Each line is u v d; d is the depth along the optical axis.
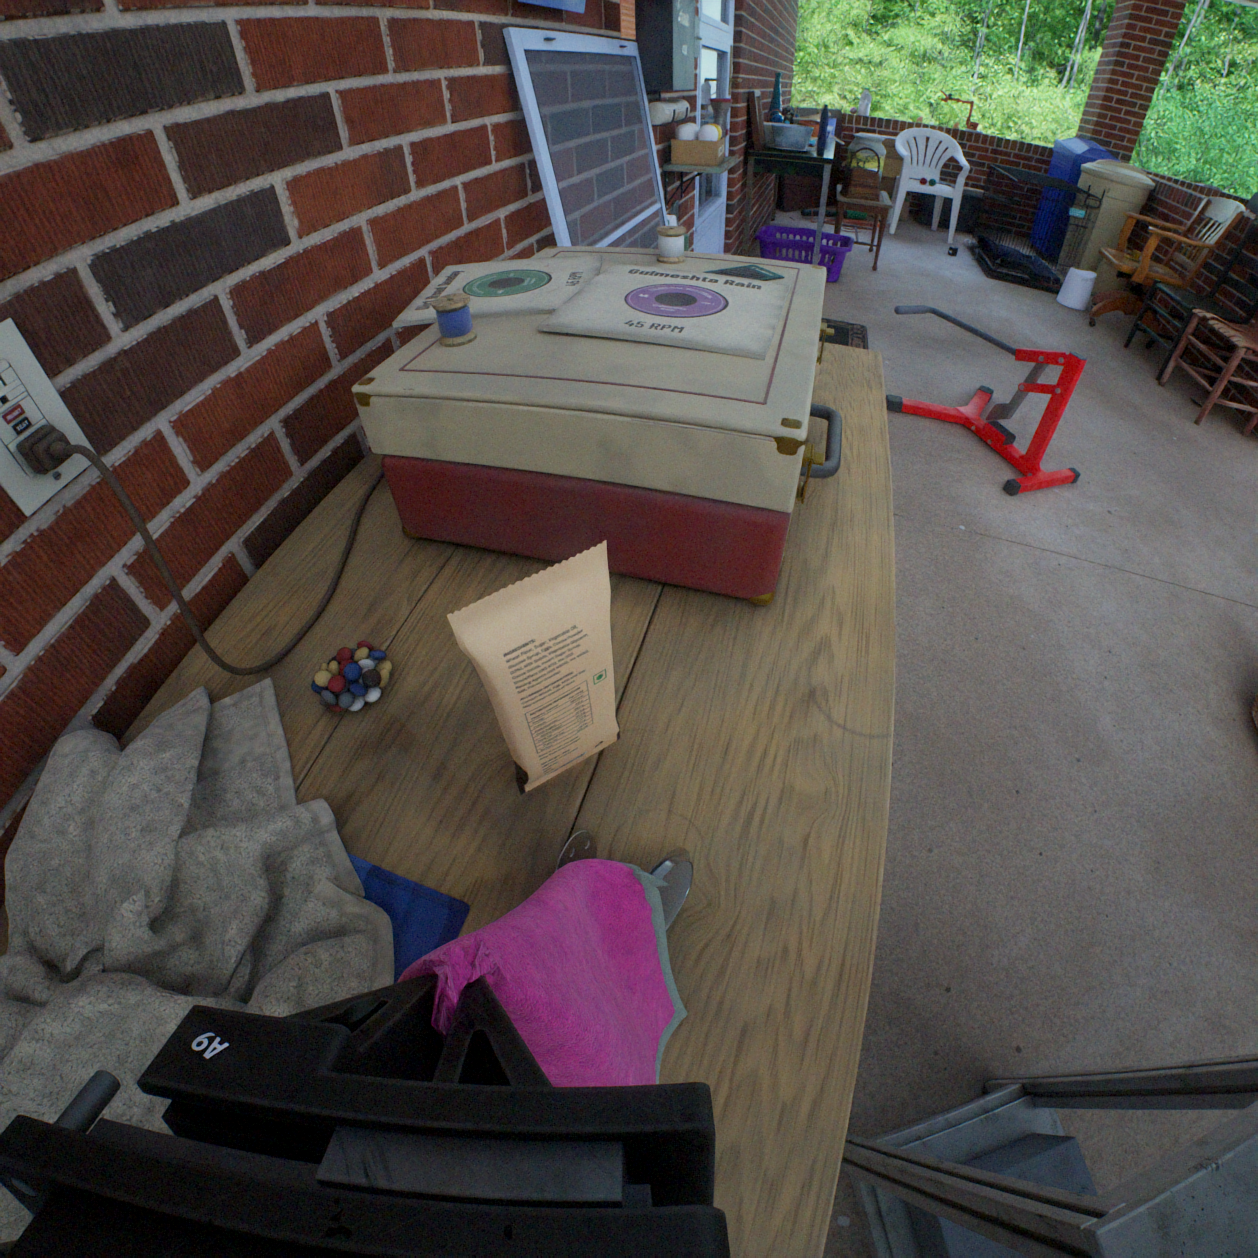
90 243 0.299
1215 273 2.429
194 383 0.418
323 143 0.453
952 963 0.902
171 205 0.343
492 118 0.691
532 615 0.259
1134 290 2.734
